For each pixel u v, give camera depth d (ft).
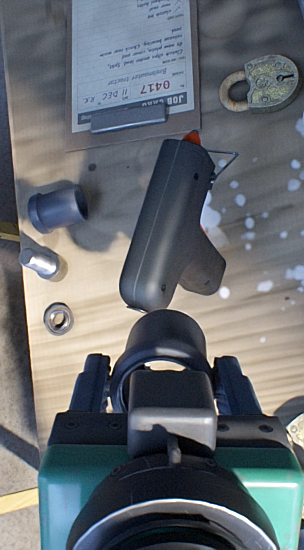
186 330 0.866
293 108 1.897
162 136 2.037
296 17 1.956
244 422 0.616
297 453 1.688
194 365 0.769
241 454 0.554
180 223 1.406
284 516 0.534
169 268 1.404
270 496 0.527
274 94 1.875
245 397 0.718
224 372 0.792
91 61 2.192
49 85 2.256
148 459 0.505
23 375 5.199
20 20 2.371
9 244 5.526
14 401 5.179
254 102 1.893
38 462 4.984
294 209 1.831
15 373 5.231
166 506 0.437
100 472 0.526
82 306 2.020
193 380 0.583
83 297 2.026
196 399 0.545
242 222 1.881
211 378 0.779
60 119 2.207
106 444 0.571
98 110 2.138
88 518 0.459
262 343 1.784
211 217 1.919
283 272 1.804
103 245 2.039
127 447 0.542
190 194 1.415
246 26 2.014
